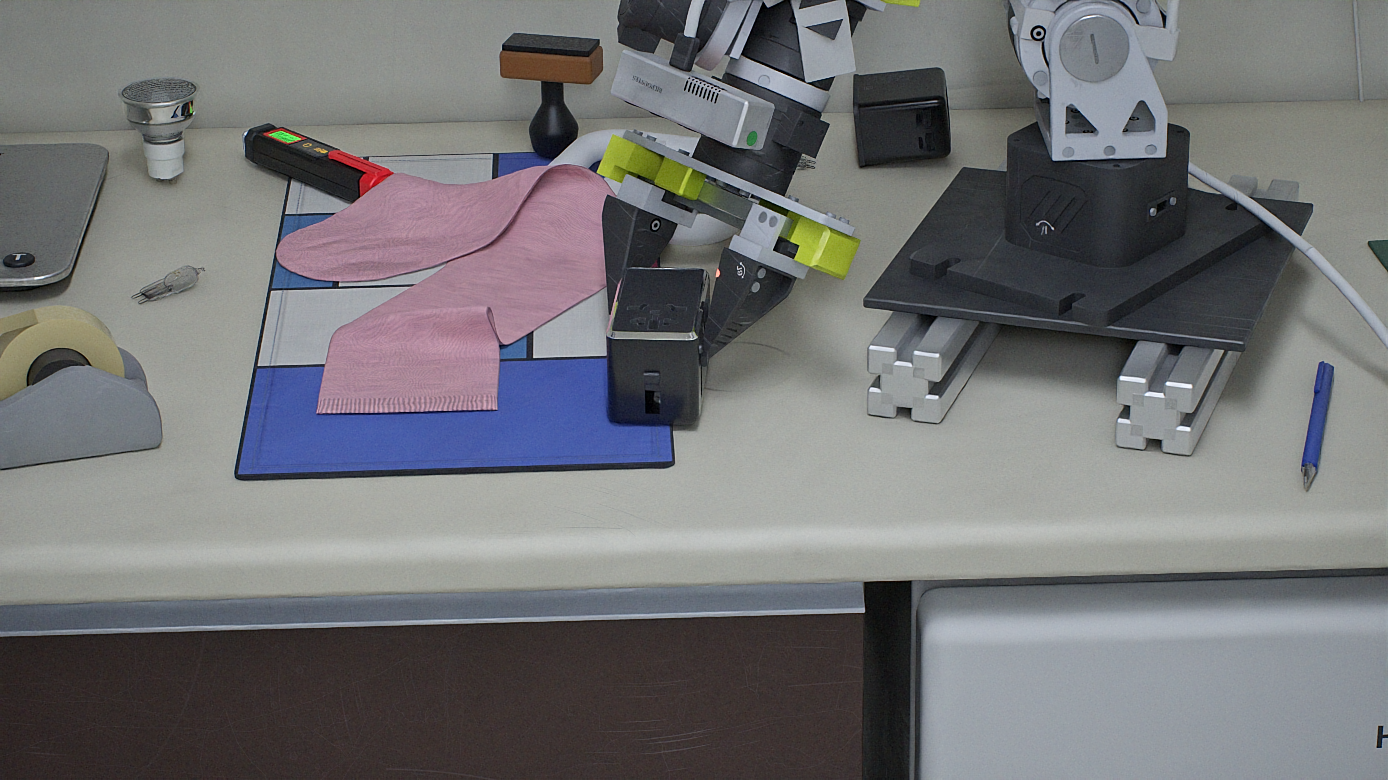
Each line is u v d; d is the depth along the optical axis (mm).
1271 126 2255
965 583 1830
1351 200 2137
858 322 1980
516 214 2080
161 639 1802
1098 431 1845
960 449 1828
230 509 1778
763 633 1811
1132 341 1950
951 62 2281
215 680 1813
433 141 2254
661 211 1920
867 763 2210
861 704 1830
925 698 1790
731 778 1846
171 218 2140
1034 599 1792
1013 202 1925
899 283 1910
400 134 2267
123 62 2265
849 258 1856
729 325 1860
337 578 1746
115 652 1805
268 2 2251
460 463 1814
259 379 1914
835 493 1783
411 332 1941
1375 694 1790
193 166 2220
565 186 2079
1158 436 1815
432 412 1872
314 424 1860
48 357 1818
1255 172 2182
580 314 1988
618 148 1933
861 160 2192
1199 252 1920
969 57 2280
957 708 1786
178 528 1759
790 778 1847
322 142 2183
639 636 1810
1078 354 1935
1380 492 1775
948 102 2292
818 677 1822
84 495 1795
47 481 1810
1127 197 1887
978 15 2268
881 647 2062
